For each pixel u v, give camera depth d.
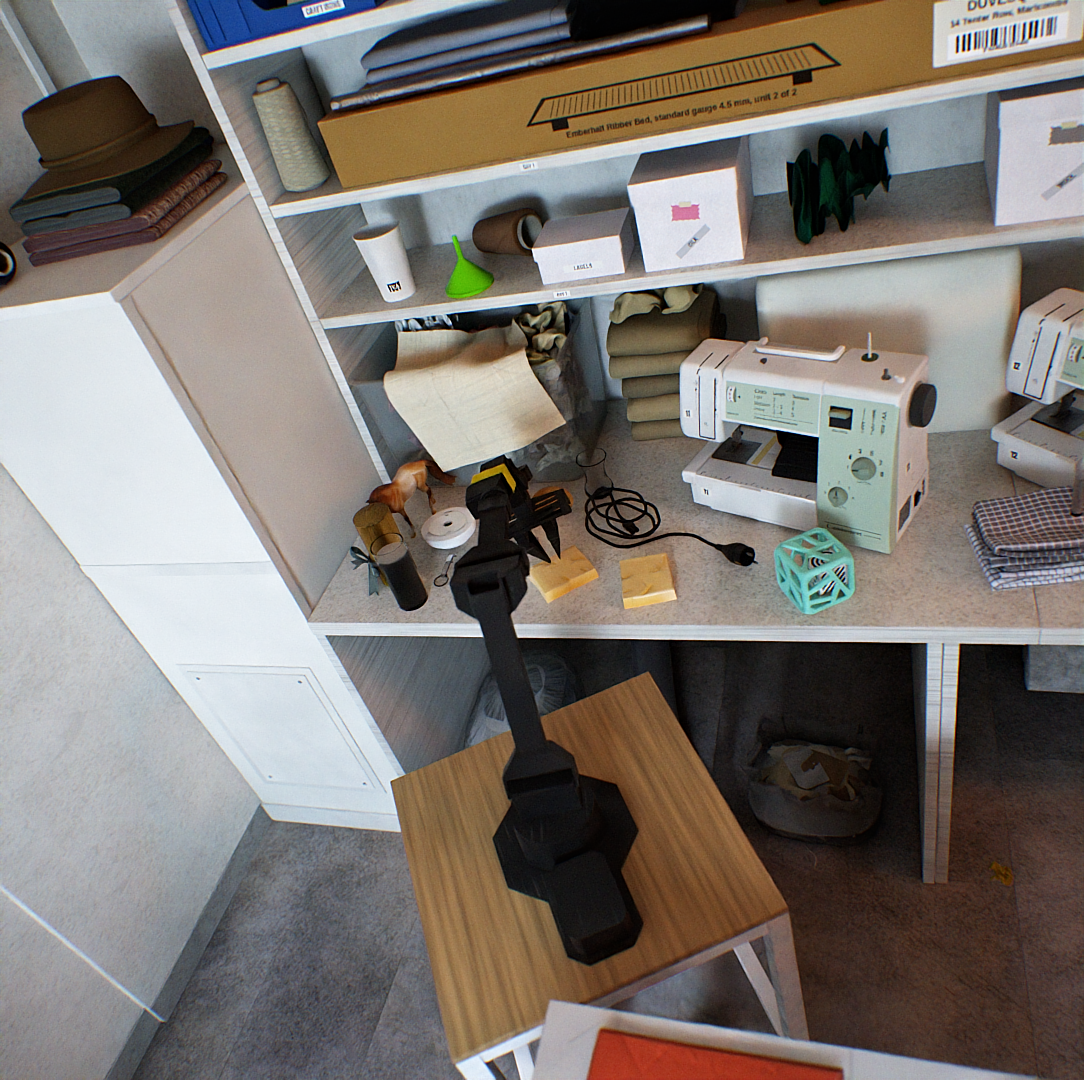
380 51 1.482
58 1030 1.768
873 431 1.371
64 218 1.467
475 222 1.854
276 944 2.081
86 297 1.330
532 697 1.231
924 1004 1.651
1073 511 1.350
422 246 1.921
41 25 1.759
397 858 2.173
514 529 1.542
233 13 1.421
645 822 1.339
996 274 1.479
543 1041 1.046
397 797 1.490
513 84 1.393
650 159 1.520
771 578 1.512
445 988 1.226
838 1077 0.938
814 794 1.881
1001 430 1.514
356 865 2.187
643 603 1.535
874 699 2.170
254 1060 1.889
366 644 1.895
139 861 1.946
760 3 1.362
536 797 1.266
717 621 1.470
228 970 2.062
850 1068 0.948
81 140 1.427
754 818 2.015
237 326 1.576
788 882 1.886
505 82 1.395
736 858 1.260
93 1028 1.845
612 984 1.173
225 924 2.156
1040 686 2.023
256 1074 1.866
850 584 1.414
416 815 1.453
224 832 2.195
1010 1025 1.592
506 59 1.396
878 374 1.374
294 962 2.035
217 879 2.169
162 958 2.002
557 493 1.556
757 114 1.331
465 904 1.313
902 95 1.257
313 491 1.776
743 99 1.327
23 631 1.696
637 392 1.816
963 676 2.155
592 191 1.751
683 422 1.587
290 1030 1.918
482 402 1.711
